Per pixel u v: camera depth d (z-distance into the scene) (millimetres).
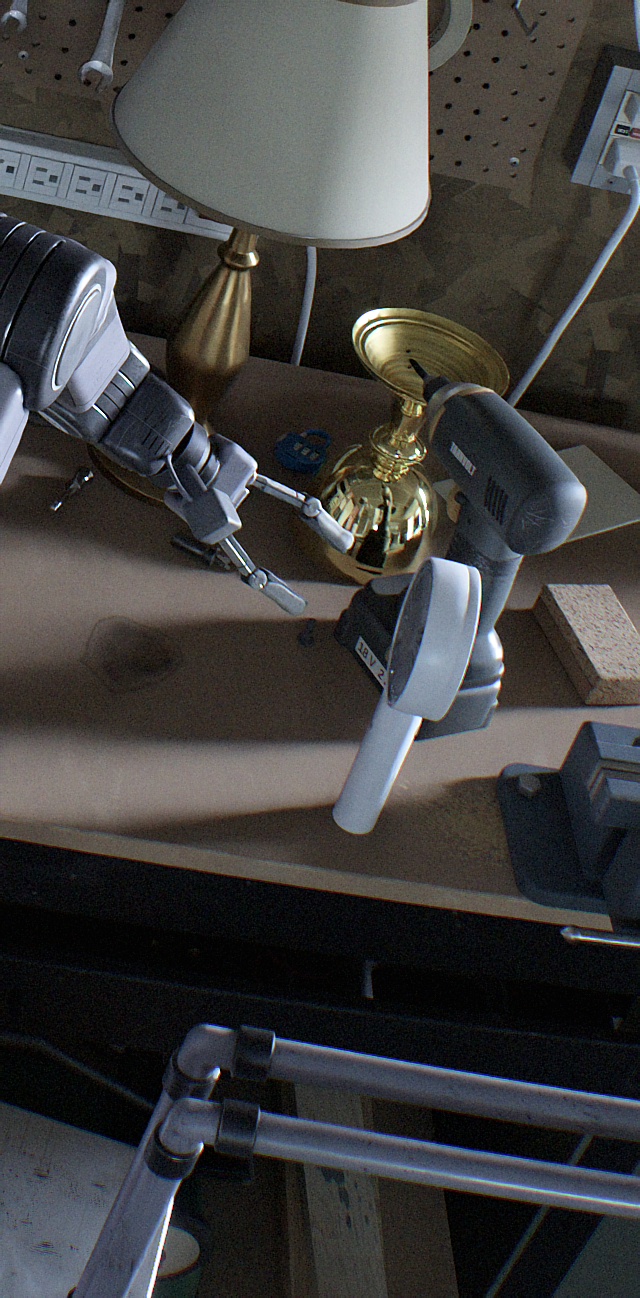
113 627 1688
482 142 1996
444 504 1920
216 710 1633
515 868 1542
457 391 1642
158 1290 1846
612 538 1930
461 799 1604
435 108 1982
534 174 2037
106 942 1662
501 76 1967
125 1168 1431
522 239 2068
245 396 1995
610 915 1479
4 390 1086
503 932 1573
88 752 1565
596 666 1724
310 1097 2065
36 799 1514
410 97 1673
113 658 1657
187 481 1381
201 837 1517
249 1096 2114
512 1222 2087
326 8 1626
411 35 1659
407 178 1690
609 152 1968
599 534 1931
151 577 1749
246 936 1575
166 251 2077
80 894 1557
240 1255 1948
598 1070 1606
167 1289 1846
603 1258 2074
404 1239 1998
